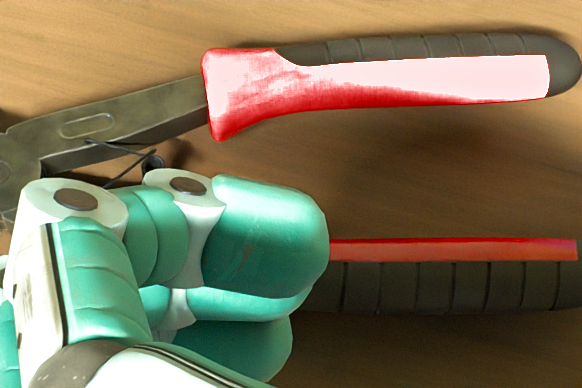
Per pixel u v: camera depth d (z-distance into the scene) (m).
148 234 0.184
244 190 0.199
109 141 0.333
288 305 0.222
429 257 0.320
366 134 0.359
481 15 0.379
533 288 0.319
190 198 0.194
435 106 0.365
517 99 0.352
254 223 0.197
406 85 0.344
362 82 0.342
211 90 0.335
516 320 0.339
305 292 0.223
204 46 0.367
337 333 0.334
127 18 0.370
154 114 0.337
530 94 0.350
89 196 0.181
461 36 0.350
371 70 0.343
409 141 0.359
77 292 0.153
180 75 0.363
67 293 0.153
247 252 0.196
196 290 0.218
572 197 0.356
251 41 0.369
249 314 0.223
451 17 0.378
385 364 0.331
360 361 0.331
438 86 0.344
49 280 0.157
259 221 0.197
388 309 0.321
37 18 0.368
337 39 0.372
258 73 0.339
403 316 0.337
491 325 0.338
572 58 0.350
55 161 0.334
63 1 0.371
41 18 0.368
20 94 0.357
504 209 0.352
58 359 0.140
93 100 0.358
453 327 0.337
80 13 0.369
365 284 0.317
